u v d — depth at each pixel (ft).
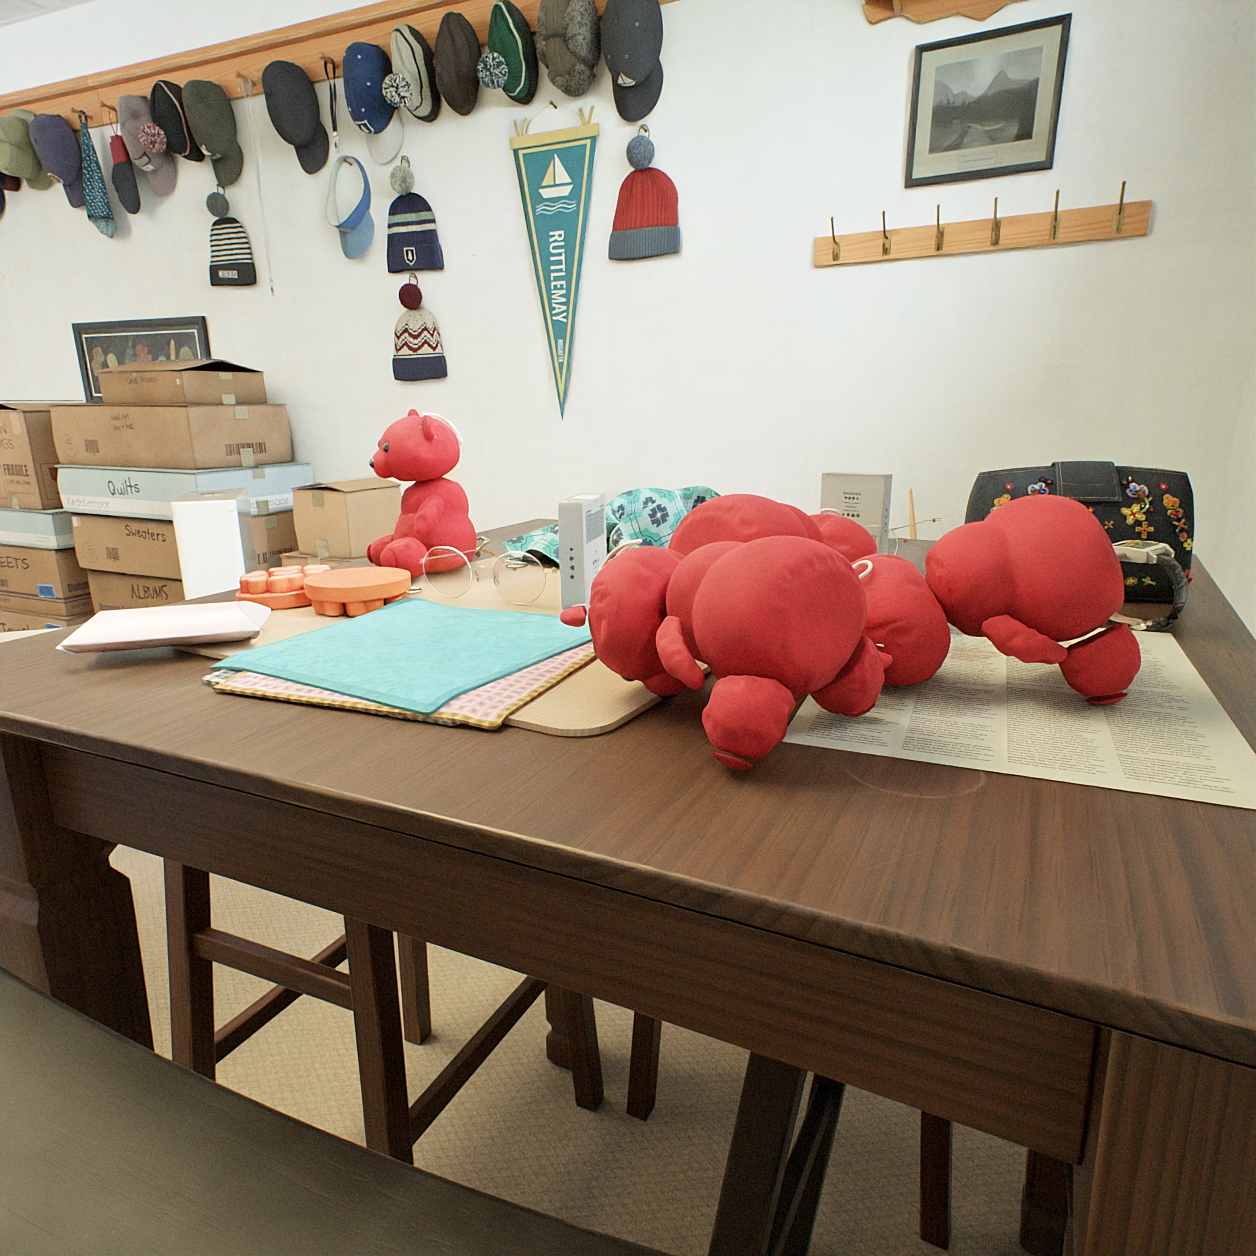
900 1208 3.829
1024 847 1.101
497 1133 4.224
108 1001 2.141
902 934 0.931
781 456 7.530
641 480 8.187
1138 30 5.832
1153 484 2.321
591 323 8.040
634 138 7.287
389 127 8.395
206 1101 1.428
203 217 9.861
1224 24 5.645
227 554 7.181
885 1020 1.144
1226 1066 0.901
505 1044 4.788
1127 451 6.386
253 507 9.201
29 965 2.019
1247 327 5.927
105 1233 1.217
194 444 8.768
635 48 6.936
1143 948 0.905
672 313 7.670
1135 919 0.953
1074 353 6.390
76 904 2.041
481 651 1.844
